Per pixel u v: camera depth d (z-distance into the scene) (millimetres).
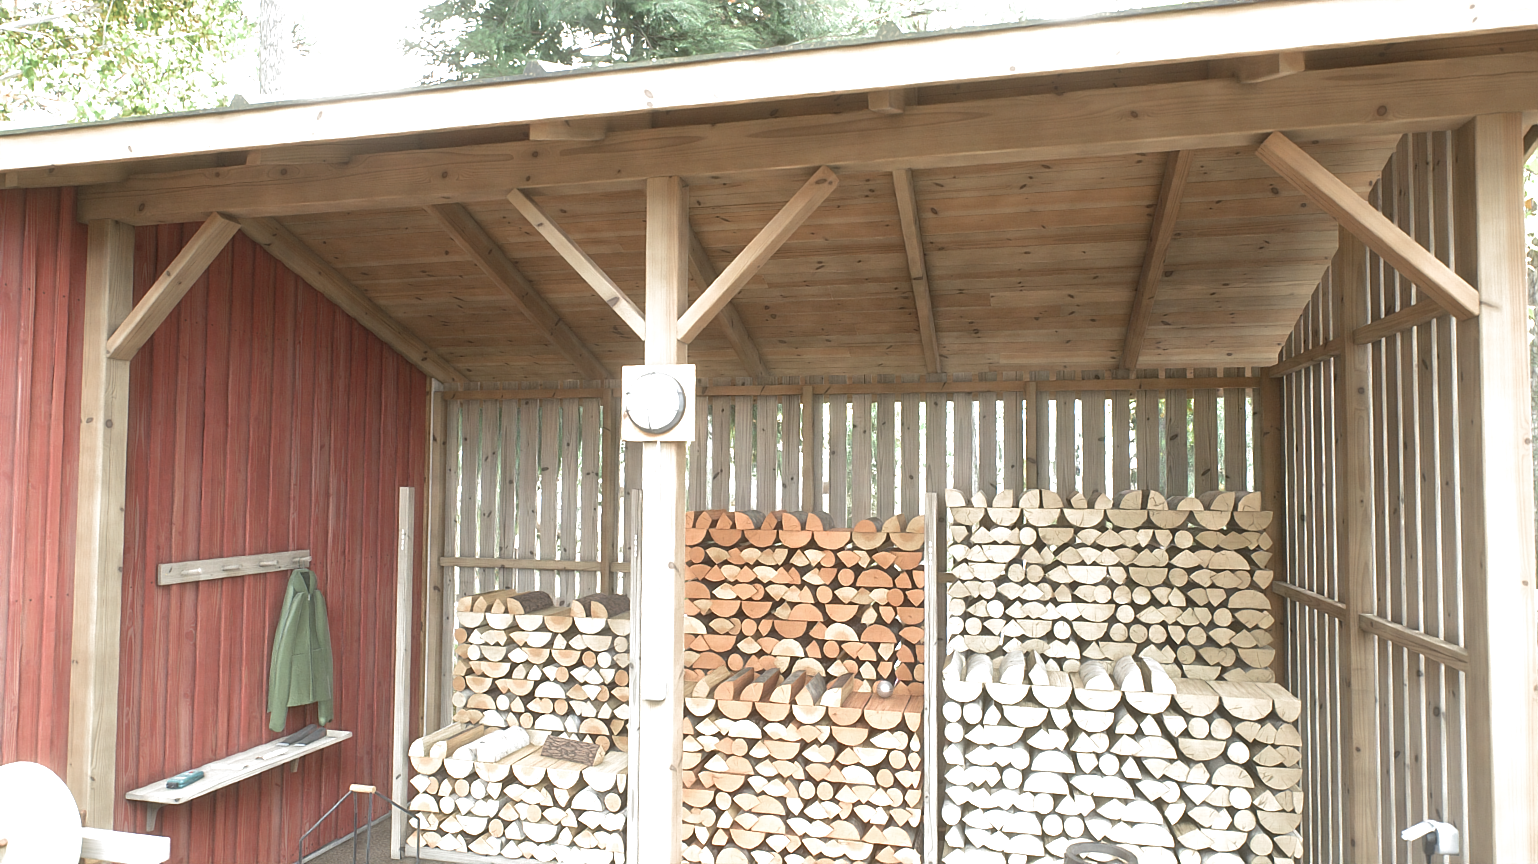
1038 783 3778
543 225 2898
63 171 3074
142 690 3582
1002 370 4935
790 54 2259
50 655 3236
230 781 3692
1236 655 4245
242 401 4071
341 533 4672
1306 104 2383
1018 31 2130
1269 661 3919
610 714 4626
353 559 4757
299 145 2860
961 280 4152
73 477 3334
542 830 4306
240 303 4063
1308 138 2451
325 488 4564
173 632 3713
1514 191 2263
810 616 4400
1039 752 3805
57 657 3276
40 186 3094
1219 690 3743
